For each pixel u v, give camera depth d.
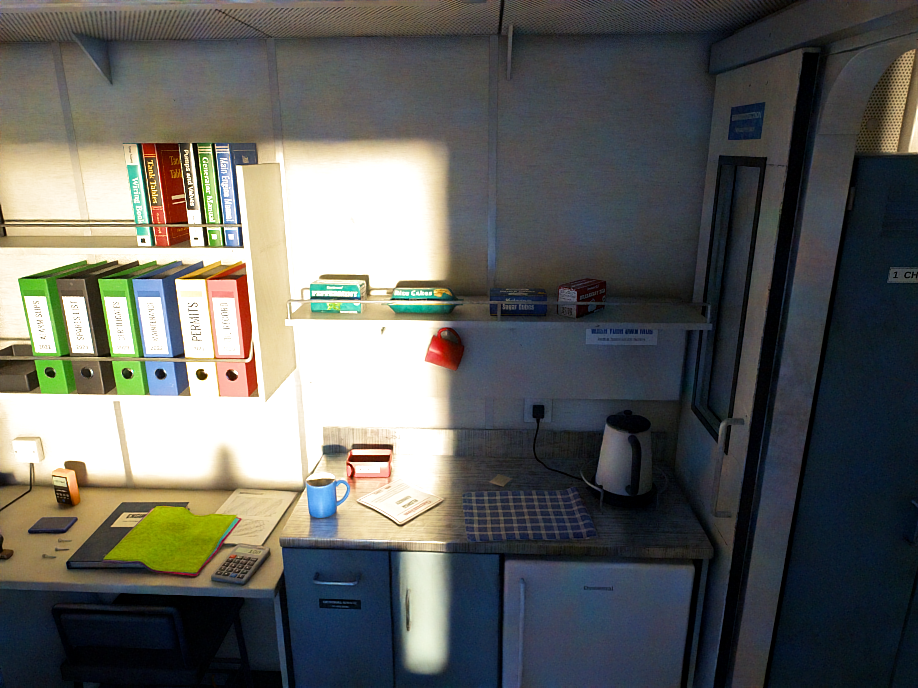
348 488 1.722
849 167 1.246
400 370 1.875
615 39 1.671
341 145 1.787
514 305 1.651
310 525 1.662
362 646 1.705
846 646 1.603
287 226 1.860
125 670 1.742
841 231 1.330
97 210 1.880
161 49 1.740
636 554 1.571
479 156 1.776
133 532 1.838
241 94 1.762
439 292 1.661
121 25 1.522
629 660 1.653
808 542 1.524
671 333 1.797
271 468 2.099
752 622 1.563
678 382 1.838
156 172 1.632
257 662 2.338
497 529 1.631
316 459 2.080
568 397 1.870
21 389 1.751
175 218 1.719
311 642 1.710
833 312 1.361
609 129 1.736
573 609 1.617
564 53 1.688
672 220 1.797
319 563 1.635
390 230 1.849
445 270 1.875
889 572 1.536
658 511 1.717
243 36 1.682
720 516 1.515
